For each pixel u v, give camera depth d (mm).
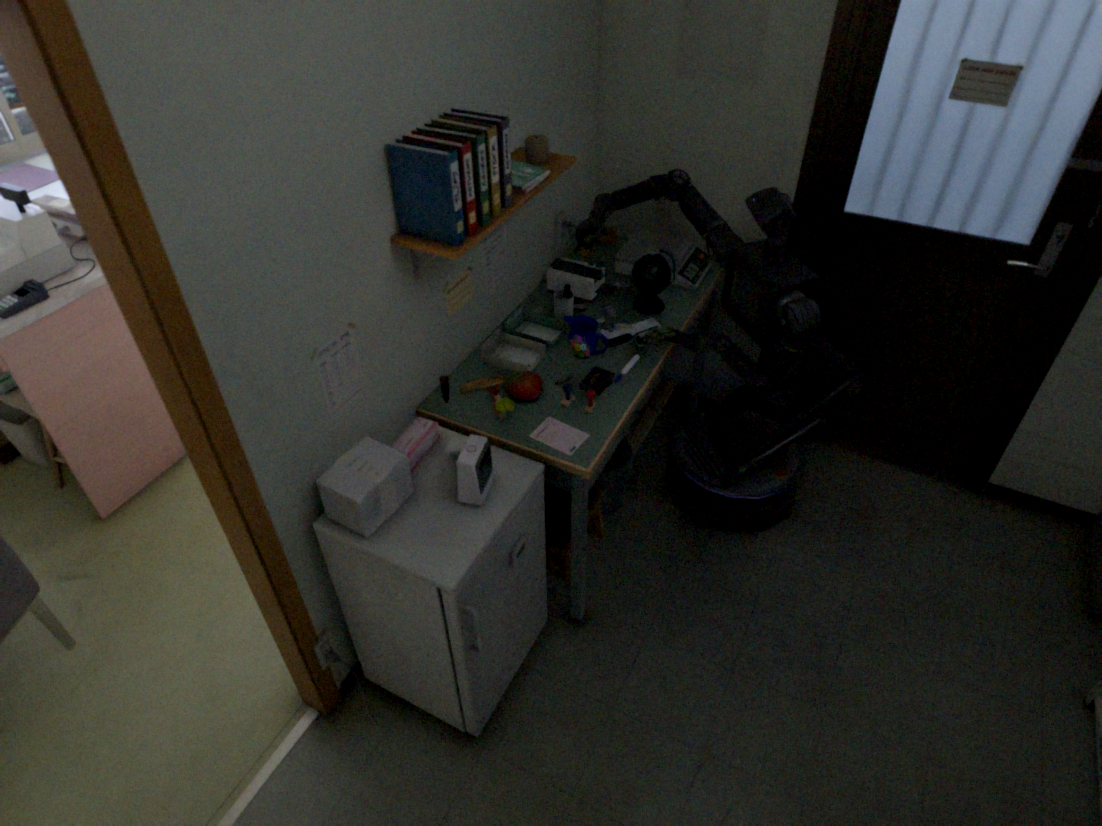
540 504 2091
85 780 2172
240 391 1571
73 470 2782
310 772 2178
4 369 2447
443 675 2044
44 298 2514
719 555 2764
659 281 2490
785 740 2226
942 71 2266
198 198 1337
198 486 3096
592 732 2255
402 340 2071
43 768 2202
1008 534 2817
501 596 2023
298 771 2180
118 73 1141
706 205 2539
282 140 1472
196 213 1343
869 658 2429
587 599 2625
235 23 1299
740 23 2393
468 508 1903
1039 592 2614
